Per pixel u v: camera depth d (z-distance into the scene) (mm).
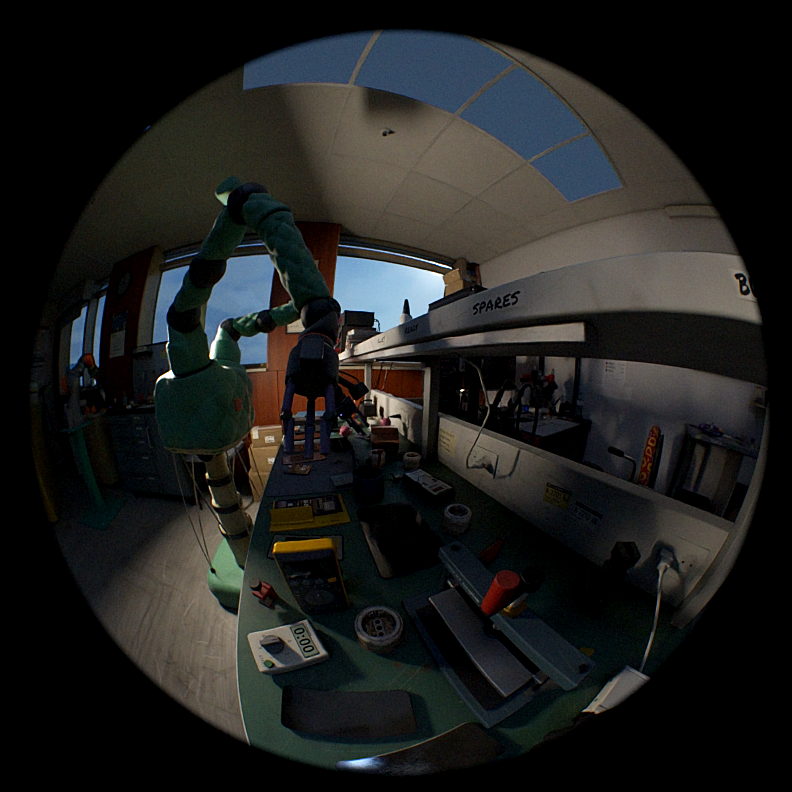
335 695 64
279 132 394
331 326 324
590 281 84
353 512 442
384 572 273
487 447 511
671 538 79
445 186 1093
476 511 443
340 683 84
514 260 1919
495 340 188
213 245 259
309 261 305
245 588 188
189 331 401
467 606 164
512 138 455
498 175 847
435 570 283
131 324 874
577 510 269
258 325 716
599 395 1281
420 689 82
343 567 283
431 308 1235
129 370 952
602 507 223
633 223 540
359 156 778
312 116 346
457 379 1363
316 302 326
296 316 781
